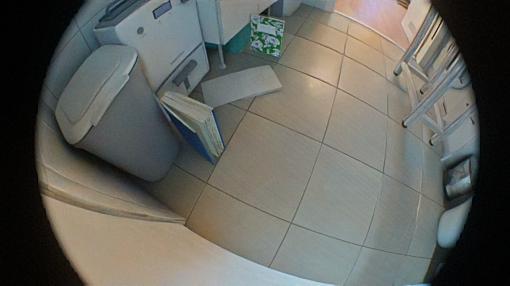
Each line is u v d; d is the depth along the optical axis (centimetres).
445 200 54.1
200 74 72.4
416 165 62.9
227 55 83.3
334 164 62.9
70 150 21.8
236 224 54.3
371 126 69.9
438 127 56.4
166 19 38.9
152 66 44.7
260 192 58.6
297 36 92.4
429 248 44.6
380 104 75.4
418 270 40.7
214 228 53.4
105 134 26.8
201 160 62.2
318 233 53.4
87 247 7.9
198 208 55.8
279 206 56.9
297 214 55.9
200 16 52.4
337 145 65.8
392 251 47.9
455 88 55.2
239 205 56.8
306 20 102.4
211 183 59.3
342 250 50.4
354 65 85.3
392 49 101.1
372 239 51.1
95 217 14.0
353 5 132.5
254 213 56.0
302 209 56.6
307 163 62.9
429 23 41.0
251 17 67.4
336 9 118.7
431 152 66.0
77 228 8.7
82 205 13.3
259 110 70.6
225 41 61.7
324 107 72.4
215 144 54.5
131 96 30.6
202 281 17.8
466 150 42.5
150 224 28.8
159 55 45.1
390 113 73.7
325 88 76.6
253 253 50.6
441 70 57.8
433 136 64.8
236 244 51.7
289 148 64.9
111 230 14.8
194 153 63.1
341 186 59.7
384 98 77.4
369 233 52.2
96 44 34.8
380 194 58.1
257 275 31.5
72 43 24.0
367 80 81.4
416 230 50.1
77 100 22.3
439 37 61.3
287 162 62.9
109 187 26.8
